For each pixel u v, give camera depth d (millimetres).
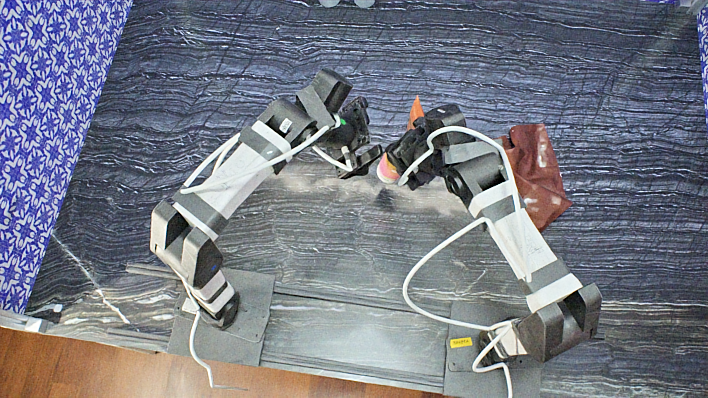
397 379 1128
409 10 1476
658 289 1217
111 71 1403
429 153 881
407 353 1166
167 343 1150
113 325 1182
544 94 1389
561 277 729
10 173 1087
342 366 1140
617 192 1297
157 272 1202
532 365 1124
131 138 1338
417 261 1236
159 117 1358
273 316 1191
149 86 1389
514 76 1407
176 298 1203
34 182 1166
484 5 1484
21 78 1082
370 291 1211
